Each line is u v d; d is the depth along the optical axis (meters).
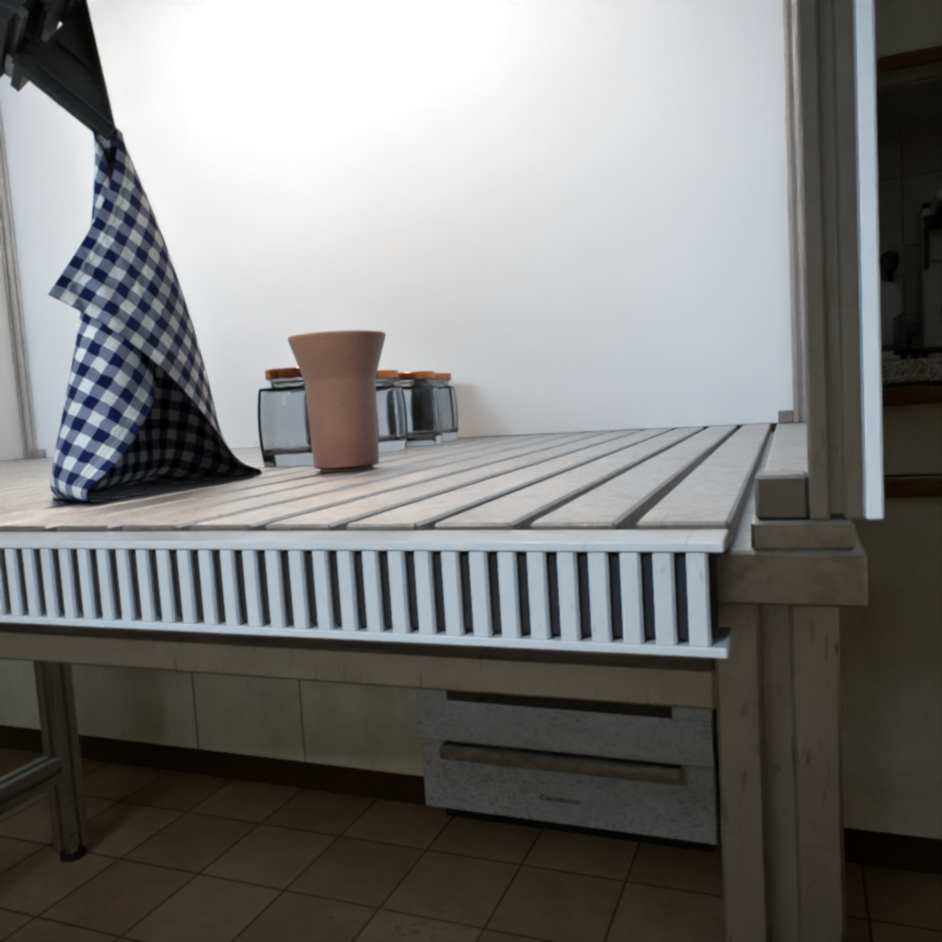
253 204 1.443
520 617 0.338
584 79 1.221
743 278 1.172
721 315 1.187
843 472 0.316
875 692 1.409
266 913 1.476
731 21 1.143
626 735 1.547
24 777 1.586
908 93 1.579
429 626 0.350
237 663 0.438
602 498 0.431
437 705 1.689
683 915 1.397
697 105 1.170
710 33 1.154
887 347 1.600
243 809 1.874
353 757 1.816
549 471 0.614
